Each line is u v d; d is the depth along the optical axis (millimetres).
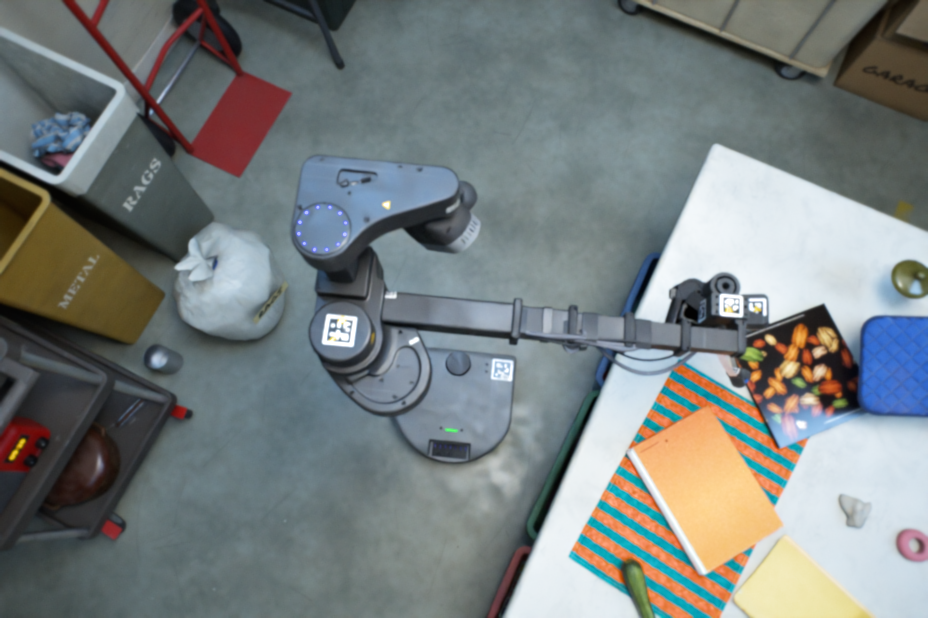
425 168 838
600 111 2427
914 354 1312
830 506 1372
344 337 916
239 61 2488
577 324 988
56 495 1863
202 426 2155
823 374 1423
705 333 987
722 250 1511
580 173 2367
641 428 1409
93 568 2050
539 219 2325
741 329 985
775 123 2409
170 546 2065
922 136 2393
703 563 1314
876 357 1319
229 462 2126
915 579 1337
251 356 2211
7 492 1559
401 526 2074
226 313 1990
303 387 2184
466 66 2477
